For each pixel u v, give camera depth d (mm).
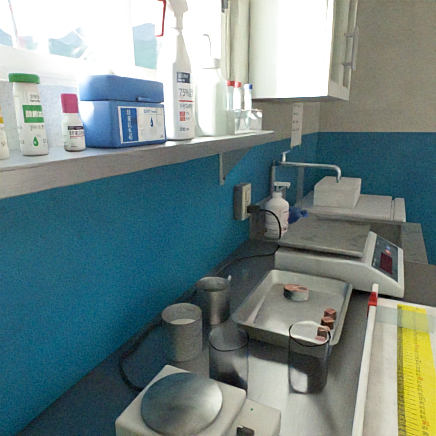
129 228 743
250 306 859
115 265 717
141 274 798
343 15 1273
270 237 1384
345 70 1593
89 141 527
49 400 606
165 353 717
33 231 543
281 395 616
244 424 508
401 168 2285
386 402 586
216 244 1142
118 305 739
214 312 816
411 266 1134
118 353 727
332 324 793
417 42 2101
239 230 1313
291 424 559
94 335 685
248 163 1323
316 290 969
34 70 551
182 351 695
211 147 702
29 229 537
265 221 1395
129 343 759
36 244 550
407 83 2166
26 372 559
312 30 1112
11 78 398
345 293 933
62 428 557
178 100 661
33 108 411
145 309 826
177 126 671
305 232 1097
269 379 653
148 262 816
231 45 1147
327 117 2397
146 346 748
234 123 866
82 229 629
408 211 2327
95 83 498
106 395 619
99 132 515
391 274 943
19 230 522
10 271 517
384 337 755
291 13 1126
